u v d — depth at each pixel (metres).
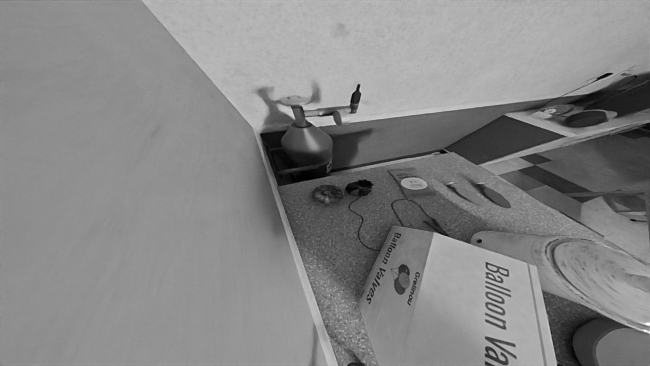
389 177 0.408
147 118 0.116
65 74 0.080
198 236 0.104
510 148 1.110
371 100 0.565
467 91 0.663
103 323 0.052
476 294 0.147
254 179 0.271
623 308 0.148
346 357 0.188
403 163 0.451
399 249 0.225
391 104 0.620
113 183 0.075
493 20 0.381
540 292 0.149
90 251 0.057
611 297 0.153
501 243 0.244
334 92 0.483
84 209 0.061
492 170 1.498
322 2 0.271
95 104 0.086
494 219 0.326
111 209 0.069
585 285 0.161
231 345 0.087
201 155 0.157
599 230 1.074
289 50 0.334
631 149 1.817
